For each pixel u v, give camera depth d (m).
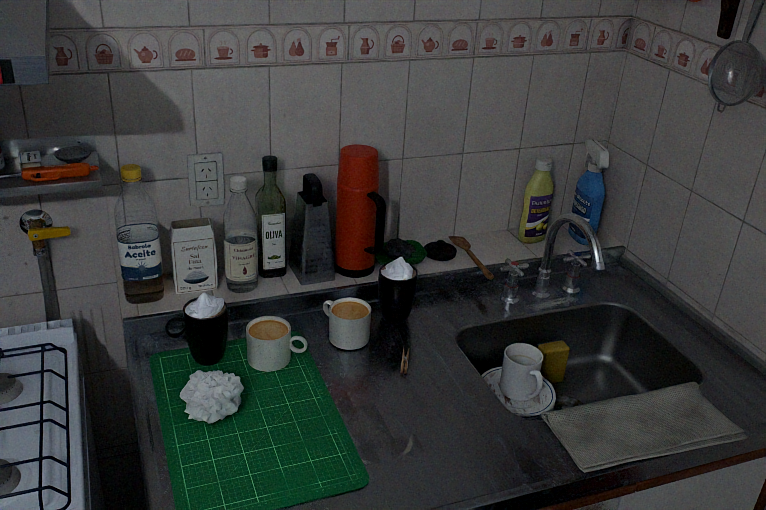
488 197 1.880
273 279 1.670
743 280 1.563
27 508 1.167
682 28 1.635
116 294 1.646
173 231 1.574
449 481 1.229
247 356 1.458
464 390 1.434
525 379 1.552
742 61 1.467
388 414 1.363
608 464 1.271
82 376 1.563
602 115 1.886
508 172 1.866
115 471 1.866
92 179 1.371
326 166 1.681
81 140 1.467
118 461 1.856
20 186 1.329
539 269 1.727
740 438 1.349
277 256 1.652
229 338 1.538
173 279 1.597
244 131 1.575
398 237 1.840
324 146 1.656
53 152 1.459
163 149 1.533
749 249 1.539
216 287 1.621
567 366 1.766
